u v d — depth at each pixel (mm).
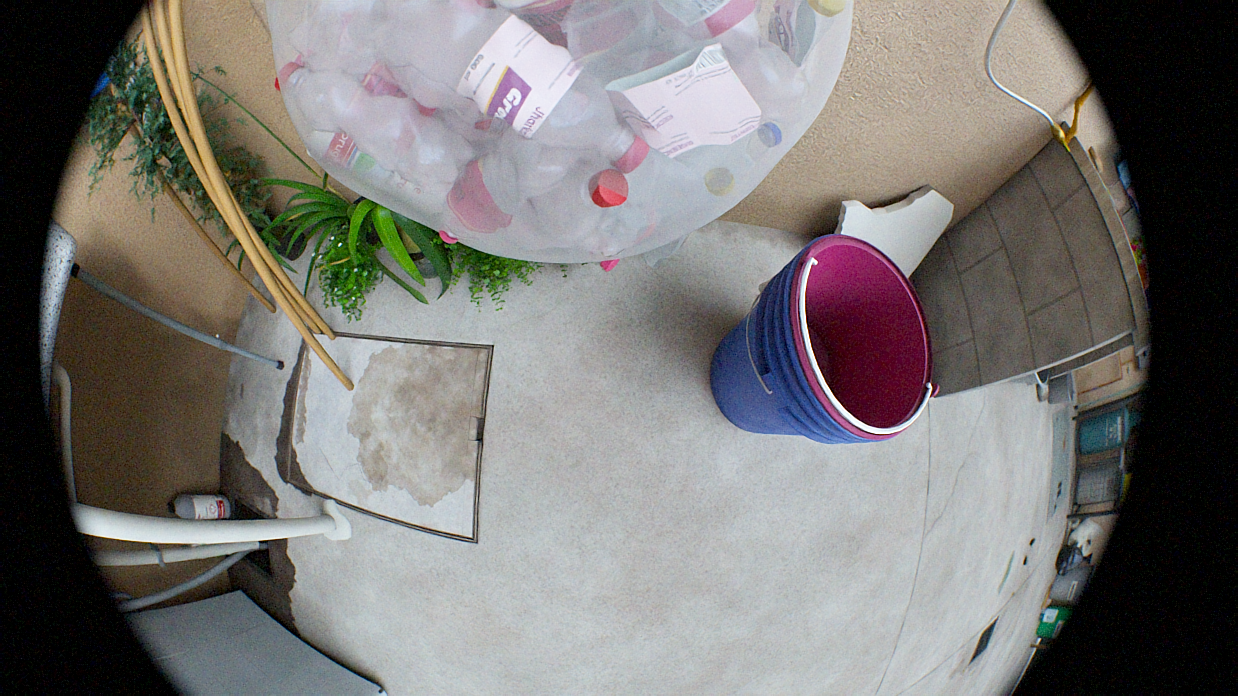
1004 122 238
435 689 451
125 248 227
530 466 658
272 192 676
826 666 456
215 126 316
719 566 589
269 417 655
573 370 721
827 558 577
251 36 220
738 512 627
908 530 574
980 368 512
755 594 561
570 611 557
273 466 613
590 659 514
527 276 786
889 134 441
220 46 191
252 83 320
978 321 529
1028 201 297
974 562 481
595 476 654
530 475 652
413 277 672
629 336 745
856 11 242
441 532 610
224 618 268
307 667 331
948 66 232
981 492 573
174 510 315
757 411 523
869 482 631
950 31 170
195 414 517
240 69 272
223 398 653
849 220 639
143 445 278
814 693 422
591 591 574
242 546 490
